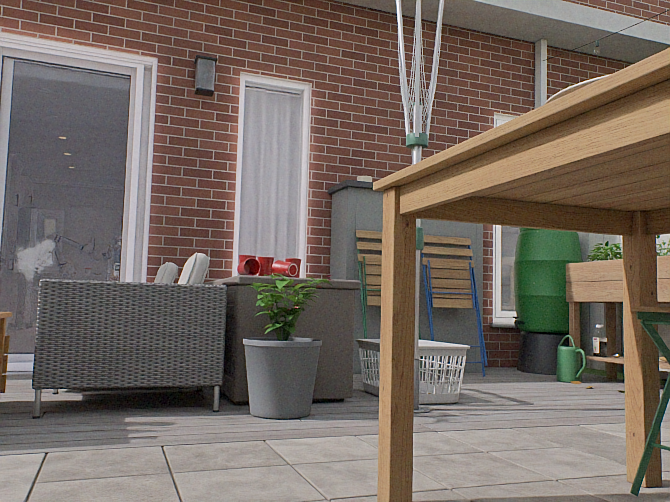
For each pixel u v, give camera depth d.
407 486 1.326
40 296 2.266
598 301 3.865
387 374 1.345
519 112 5.003
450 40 4.819
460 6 4.530
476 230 4.402
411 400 1.344
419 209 1.294
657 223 1.589
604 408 2.849
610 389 3.583
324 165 4.369
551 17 4.677
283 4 4.348
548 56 5.148
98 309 2.326
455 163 1.149
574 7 4.763
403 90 2.786
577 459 1.835
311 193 4.319
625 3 5.490
